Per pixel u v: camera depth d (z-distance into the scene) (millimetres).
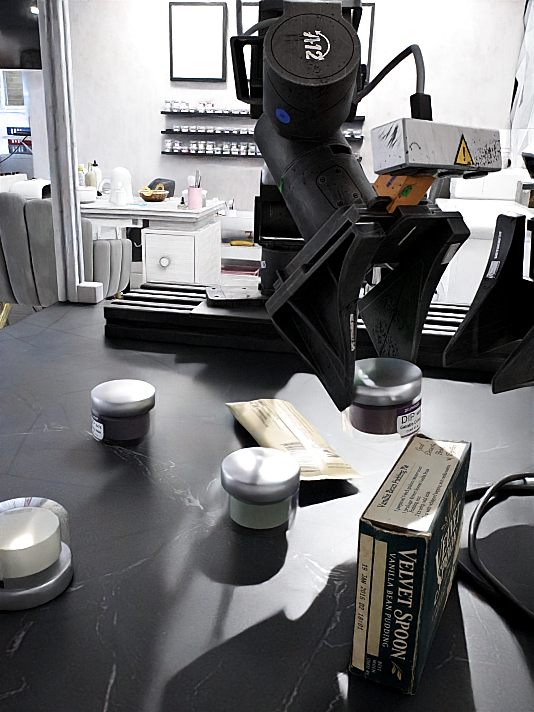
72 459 532
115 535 436
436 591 324
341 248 388
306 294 431
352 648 325
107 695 314
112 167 4607
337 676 329
